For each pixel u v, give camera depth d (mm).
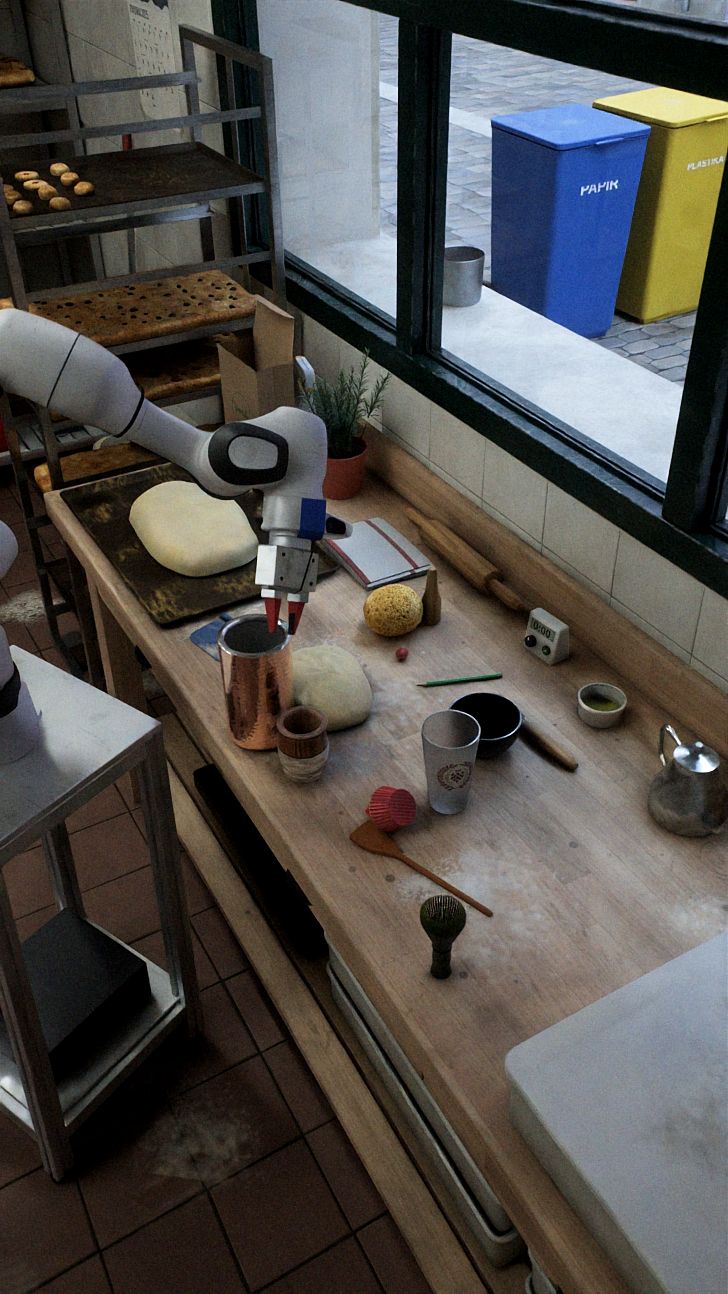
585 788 1807
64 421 2673
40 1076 2081
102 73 3578
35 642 3678
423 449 2490
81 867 2894
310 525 1631
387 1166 2054
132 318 2730
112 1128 2342
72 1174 2270
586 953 1553
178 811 2764
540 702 1981
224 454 1590
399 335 2449
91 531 2473
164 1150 2300
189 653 2114
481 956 1550
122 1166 2278
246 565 2354
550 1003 1491
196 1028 2469
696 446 1753
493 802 1785
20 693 1914
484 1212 1962
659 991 1381
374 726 1936
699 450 1750
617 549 1991
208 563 2304
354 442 2594
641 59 1638
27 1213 2216
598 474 1990
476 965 1539
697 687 1862
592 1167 1213
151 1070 2438
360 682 1959
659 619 1943
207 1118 2349
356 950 1570
